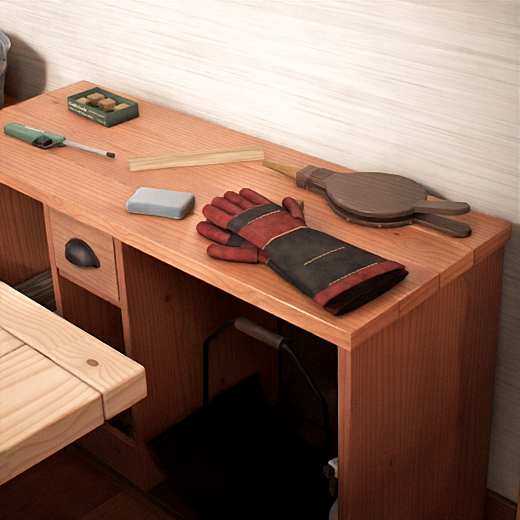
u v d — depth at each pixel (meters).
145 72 2.415
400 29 1.830
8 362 1.407
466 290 1.727
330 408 2.242
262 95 2.146
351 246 1.638
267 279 1.658
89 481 2.285
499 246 1.741
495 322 1.827
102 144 2.204
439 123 1.829
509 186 1.758
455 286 1.699
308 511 2.040
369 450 1.646
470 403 1.842
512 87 1.694
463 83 1.765
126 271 1.937
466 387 1.815
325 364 2.210
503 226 1.744
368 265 1.579
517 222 1.767
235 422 2.178
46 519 2.188
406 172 1.921
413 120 1.871
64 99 2.464
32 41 2.733
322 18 1.959
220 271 1.693
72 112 2.385
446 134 1.825
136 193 1.924
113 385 1.343
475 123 1.771
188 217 1.873
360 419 1.604
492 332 1.829
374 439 1.648
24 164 2.144
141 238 1.829
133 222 1.873
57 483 2.288
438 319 1.688
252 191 1.816
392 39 1.850
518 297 1.813
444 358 1.735
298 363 1.882
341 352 1.552
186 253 1.756
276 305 1.609
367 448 1.641
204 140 2.178
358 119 1.970
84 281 2.046
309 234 1.671
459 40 1.744
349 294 1.538
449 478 1.862
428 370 1.708
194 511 2.069
